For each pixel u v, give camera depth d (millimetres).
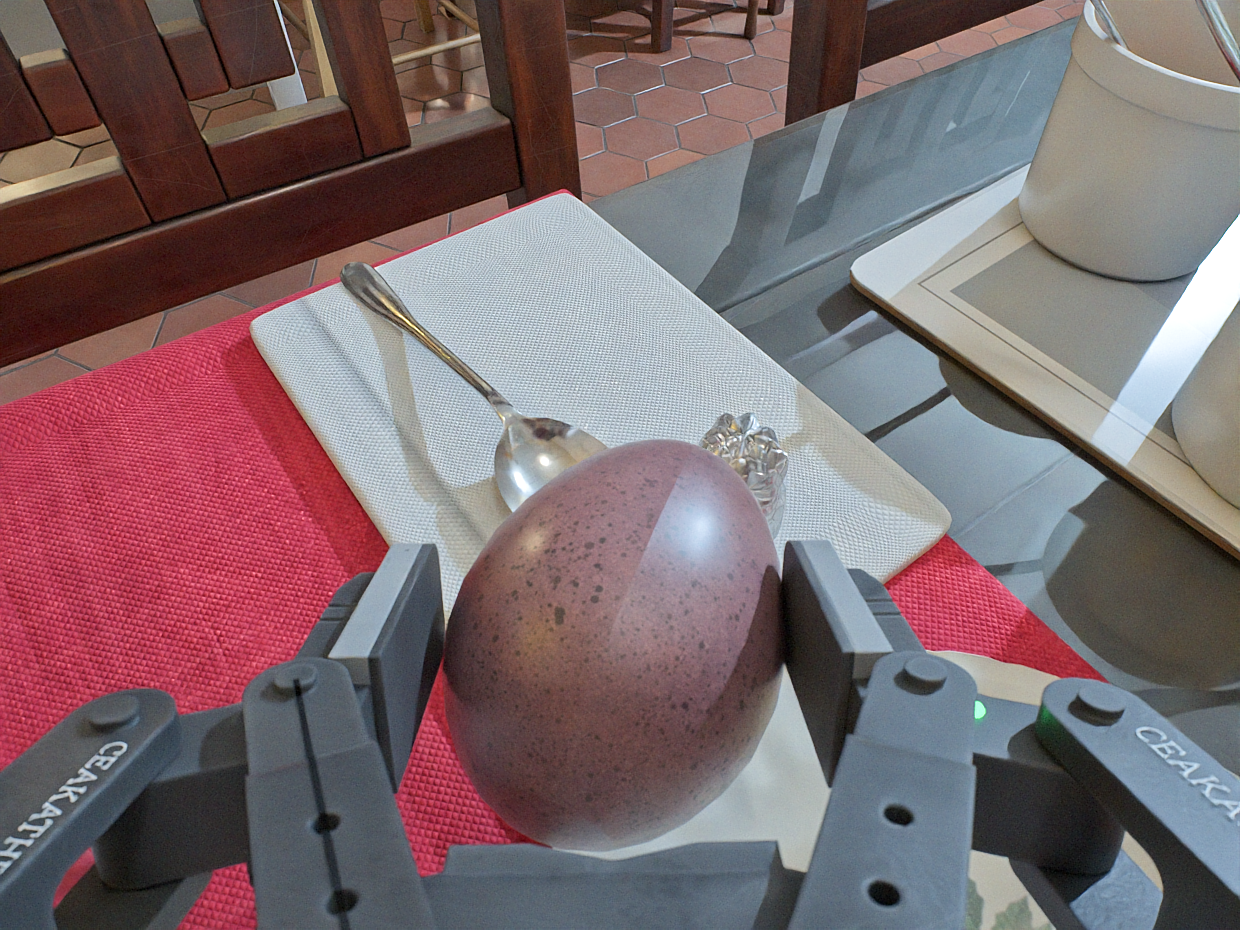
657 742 118
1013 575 257
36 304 377
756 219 369
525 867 74
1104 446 275
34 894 73
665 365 288
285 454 271
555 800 119
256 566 245
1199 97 266
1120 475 273
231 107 1873
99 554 246
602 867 74
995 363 299
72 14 326
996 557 261
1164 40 327
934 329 310
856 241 361
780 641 137
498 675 122
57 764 84
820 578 124
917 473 281
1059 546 263
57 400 283
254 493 261
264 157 398
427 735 214
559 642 119
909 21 574
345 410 273
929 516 250
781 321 327
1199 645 242
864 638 109
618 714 117
